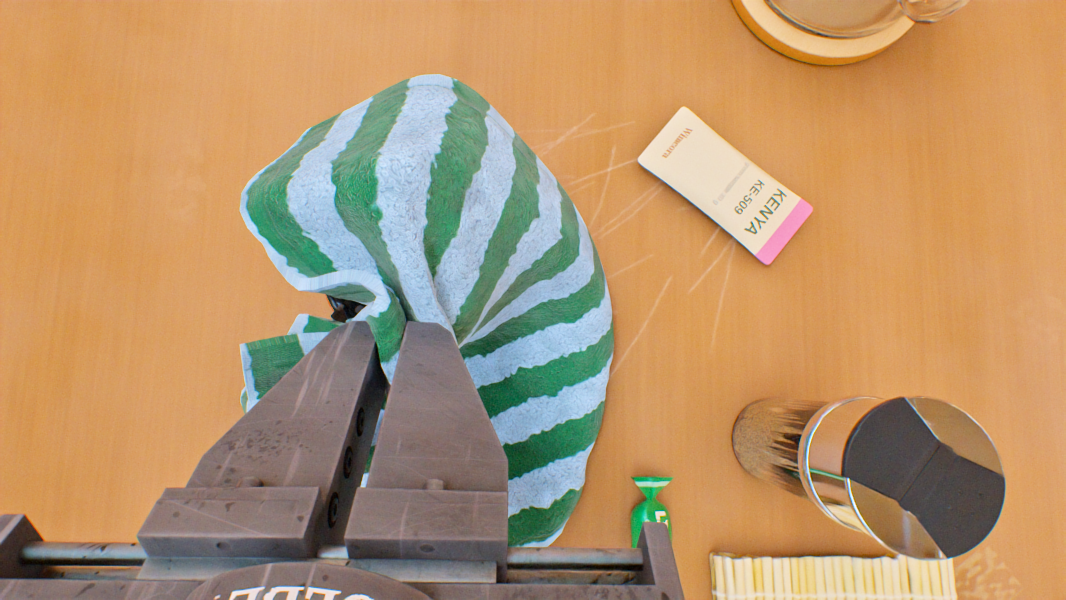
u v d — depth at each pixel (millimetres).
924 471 186
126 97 319
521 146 233
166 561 123
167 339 303
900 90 324
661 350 305
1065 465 299
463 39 325
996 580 292
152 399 299
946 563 282
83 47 322
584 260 251
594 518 294
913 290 310
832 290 309
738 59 325
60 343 302
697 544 293
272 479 141
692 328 306
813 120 321
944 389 304
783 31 316
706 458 298
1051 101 324
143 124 317
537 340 277
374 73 322
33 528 132
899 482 186
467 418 159
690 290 309
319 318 211
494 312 251
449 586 120
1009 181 318
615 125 320
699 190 303
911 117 322
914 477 186
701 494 296
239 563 124
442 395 166
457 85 211
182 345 302
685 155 306
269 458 146
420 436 153
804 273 310
